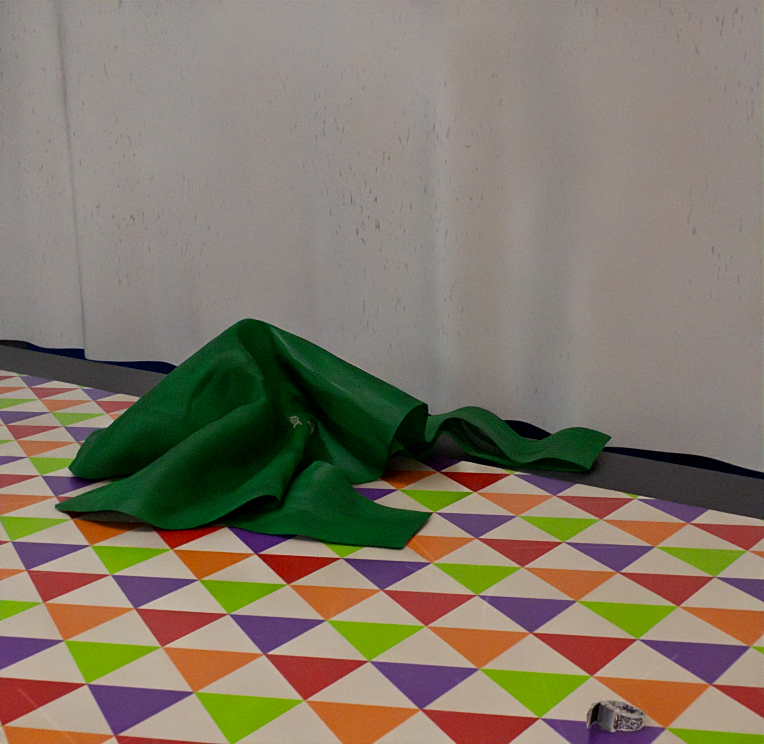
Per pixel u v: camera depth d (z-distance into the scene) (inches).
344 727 20.92
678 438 35.54
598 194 34.88
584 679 22.33
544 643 23.80
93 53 47.05
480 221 38.05
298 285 44.16
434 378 39.91
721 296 33.83
